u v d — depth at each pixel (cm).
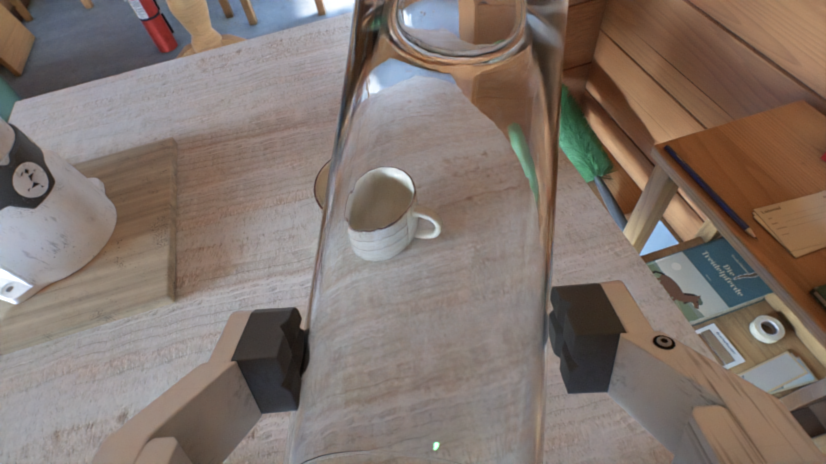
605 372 9.1
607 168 99.8
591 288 9.6
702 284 80.9
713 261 83.2
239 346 9.3
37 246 50.0
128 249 54.8
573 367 9.1
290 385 9.7
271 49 79.8
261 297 50.7
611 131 118.7
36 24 272.8
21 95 229.1
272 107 70.3
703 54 83.4
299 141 65.0
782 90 71.0
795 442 6.3
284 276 52.0
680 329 43.3
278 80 74.2
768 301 80.9
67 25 267.4
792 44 67.5
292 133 66.2
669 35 89.9
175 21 255.1
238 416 9.3
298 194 59.1
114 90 78.0
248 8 235.6
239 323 9.9
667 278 82.3
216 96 73.6
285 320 9.8
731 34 76.8
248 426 9.6
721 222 56.6
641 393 8.5
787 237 53.5
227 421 9.1
